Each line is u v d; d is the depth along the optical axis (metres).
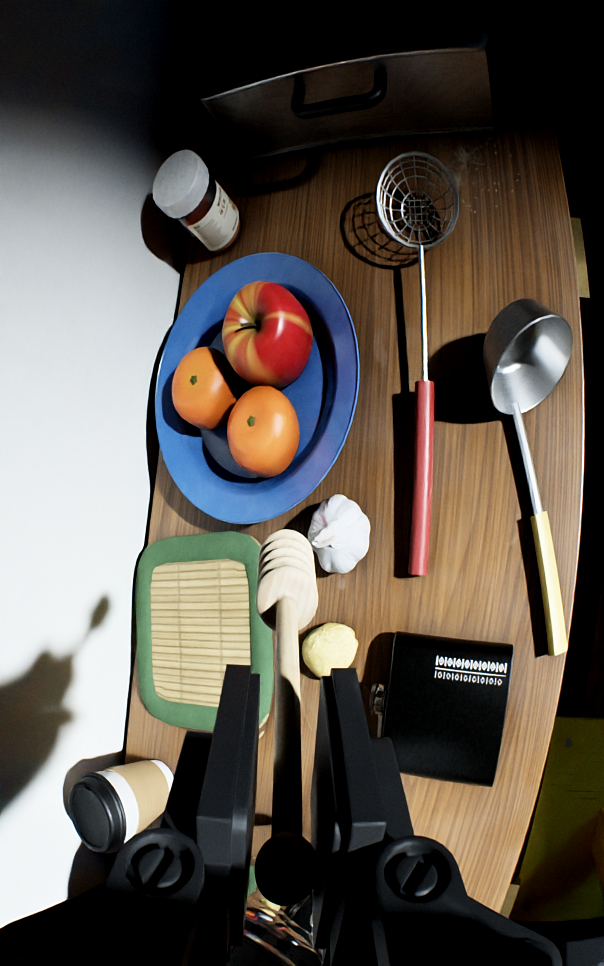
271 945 0.222
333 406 0.387
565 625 0.287
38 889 0.393
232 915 0.063
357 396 0.400
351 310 0.411
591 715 0.831
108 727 0.485
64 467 0.416
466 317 0.354
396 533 0.370
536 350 0.314
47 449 0.398
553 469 0.306
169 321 0.529
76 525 0.433
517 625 0.309
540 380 0.314
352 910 0.051
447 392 0.359
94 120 0.398
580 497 0.292
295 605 0.145
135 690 0.489
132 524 0.502
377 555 0.376
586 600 0.883
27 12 0.307
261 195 0.476
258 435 0.383
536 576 0.305
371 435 0.390
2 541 0.363
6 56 0.302
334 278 0.423
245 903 0.069
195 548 0.458
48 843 0.408
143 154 0.463
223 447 0.457
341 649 0.362
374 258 0.403
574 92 0.903
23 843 0.380
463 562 0.338
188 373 0.429
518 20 0.326
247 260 0.441
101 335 0.442
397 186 0.377
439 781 0.322
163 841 0.058
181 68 0.499
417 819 0.326
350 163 0.425
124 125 0.433
